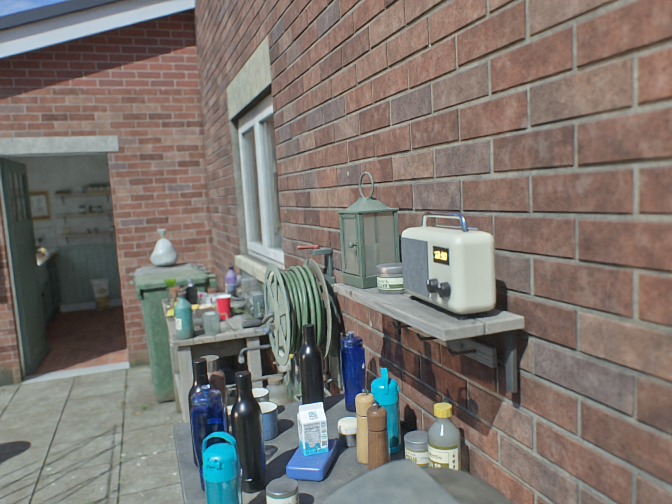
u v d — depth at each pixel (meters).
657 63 0.728
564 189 0.910
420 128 1.341
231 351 3.041
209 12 4.342
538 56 0.937
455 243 0.969
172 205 5.357
